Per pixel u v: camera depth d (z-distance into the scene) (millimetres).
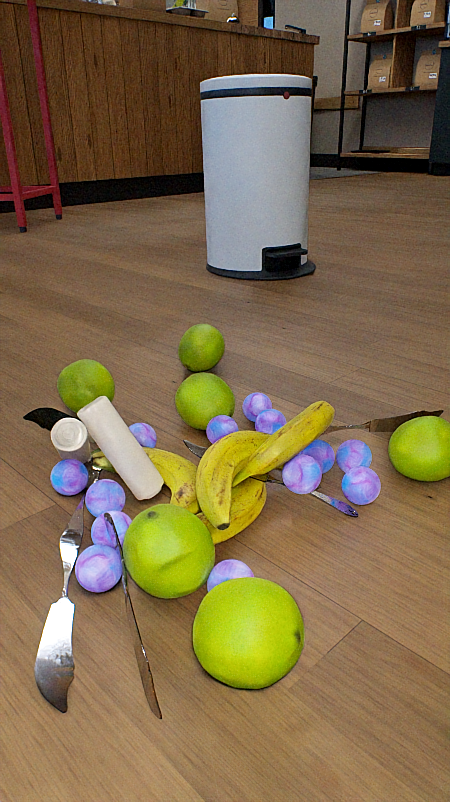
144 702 362
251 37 3318
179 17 2961
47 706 360
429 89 4345
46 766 325
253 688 348
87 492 525
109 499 516
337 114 5330
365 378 829
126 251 1743
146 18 2838
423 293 1252
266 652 337
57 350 954
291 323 1070
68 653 392
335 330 1029
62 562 476
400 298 1218
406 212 2476
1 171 2583
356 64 5052
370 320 1080
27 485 588
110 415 538
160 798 309
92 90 2762
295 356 913
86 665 388
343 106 4898
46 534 516
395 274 1420
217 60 3208
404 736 339
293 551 490
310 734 341
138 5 2852
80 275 1457
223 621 346
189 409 661
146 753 332
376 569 469
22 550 496
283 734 341
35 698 365
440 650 395
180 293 1280
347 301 1202
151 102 2999
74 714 355
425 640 403
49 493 575
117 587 454
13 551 495
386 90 4583
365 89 5035
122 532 477
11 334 1034
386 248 1731
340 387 801
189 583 415
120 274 1460
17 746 336
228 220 1370
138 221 2332
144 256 1669
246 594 354
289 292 1275
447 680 373
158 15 2877
